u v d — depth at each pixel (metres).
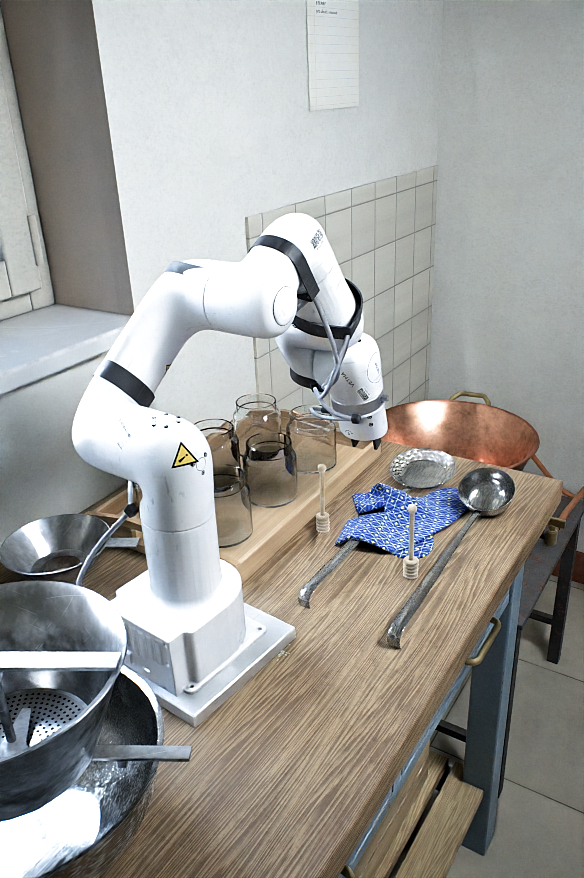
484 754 1.421
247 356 1.494
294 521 1.085
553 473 2.257
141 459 0.737
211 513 0.784
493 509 1.129
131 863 0.640
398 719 0.772
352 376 0.997
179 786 0.708
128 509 0.790
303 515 1.106
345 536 1.060
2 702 0.597
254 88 1.341
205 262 0.843
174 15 1.142
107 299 1.222
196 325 0.857
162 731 0.643
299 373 1.035
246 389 1.514
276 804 0.686
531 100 1.892
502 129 1.956
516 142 1.950
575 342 2.068
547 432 2.216
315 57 1.474
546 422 2.205
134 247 1.170
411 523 0.955
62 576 0.952
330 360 1.002
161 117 1.163
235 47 1.275
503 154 1.979
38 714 0.654
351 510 1.151
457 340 2.258
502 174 2.000
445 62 1.968
